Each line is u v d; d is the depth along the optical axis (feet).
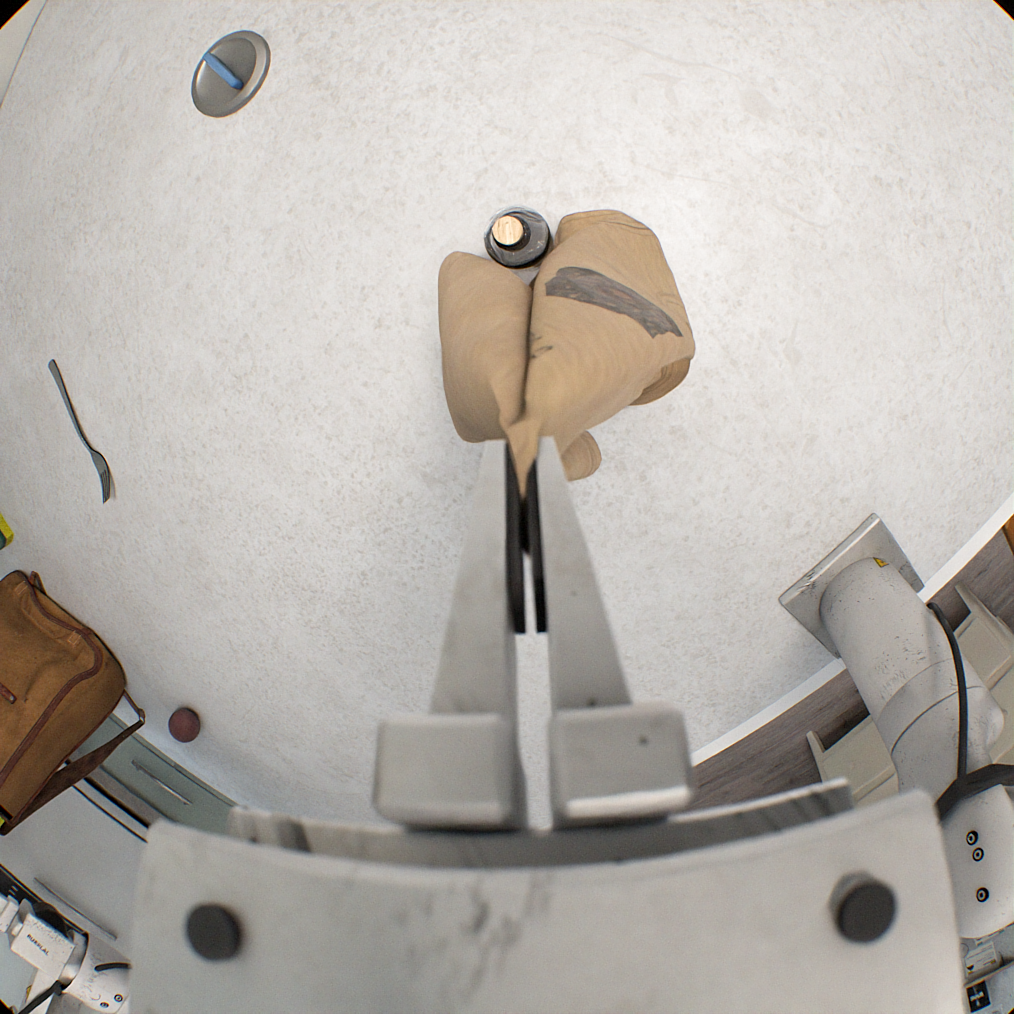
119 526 1.623
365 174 0.950
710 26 0.662
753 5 0.603
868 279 0.889
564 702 0.170
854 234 0.845
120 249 1.070
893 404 1.019
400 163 0.931
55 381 1.322
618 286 0.603
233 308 1.145
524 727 1.776
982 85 0.502
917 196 0.748
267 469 1.379
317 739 2.070
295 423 1.293
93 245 1.063
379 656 1.692
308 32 0.749
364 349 1.168
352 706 1.877
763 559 1.295
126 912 2.041
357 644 1.680
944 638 0.849
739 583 1.344
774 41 0.646
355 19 0.733
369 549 1.464
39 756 1.466
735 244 0.925
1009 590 3.827
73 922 1.664
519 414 0.332
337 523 1.435
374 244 1.035
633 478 1.239
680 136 0.824
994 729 0.610
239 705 2.064
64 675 1.763
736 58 0.694
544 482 0.264
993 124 0.553
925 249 0.808
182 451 1.395
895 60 0.571
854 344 0.973
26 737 1.408
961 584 3.841
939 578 1.239
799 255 0.904
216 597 1.700
